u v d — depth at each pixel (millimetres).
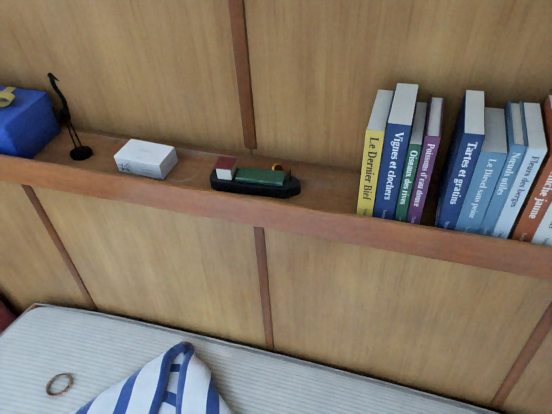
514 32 634
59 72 896
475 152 604
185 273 1248
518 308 983
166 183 776
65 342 1419
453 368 1194
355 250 1001
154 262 1252
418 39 670
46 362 1374
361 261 1019
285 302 1210
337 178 834
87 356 1379
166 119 899
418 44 674
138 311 1465
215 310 1335
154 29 776
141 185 787
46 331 1454
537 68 656
